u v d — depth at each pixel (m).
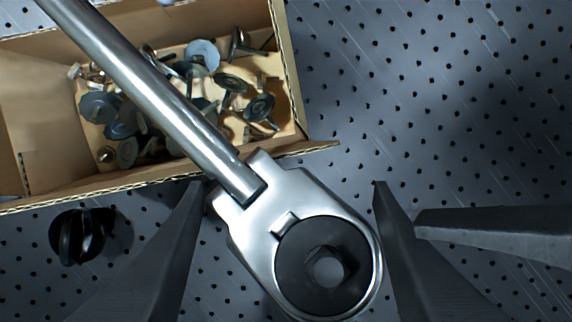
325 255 0.122
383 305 0.487
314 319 0.133
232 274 0.476
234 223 0.136
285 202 0.137
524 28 0.454
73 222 0.403
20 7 0.434
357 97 0.457
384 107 0.459
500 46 0.456
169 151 0.406
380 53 0.452
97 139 0.431
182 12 0.326
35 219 0.461
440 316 0.087
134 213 0.464
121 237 0.467
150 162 0.447
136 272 0.099
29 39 0.315
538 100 0.464
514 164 0.472
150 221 0.466
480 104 0.463
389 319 0.489
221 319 0.482
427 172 0.470
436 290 0.093
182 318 0.480
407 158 0.467
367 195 0.471
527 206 0.098
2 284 0.468
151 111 0.141
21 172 0.317
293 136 0.406
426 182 0.471
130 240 0.467
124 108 0.383
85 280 0.471
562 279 0.491
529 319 0.496
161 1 0.438
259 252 0.135
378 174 0.468
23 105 0.337
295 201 0.137
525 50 0.457
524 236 0.087
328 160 0.464
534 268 0.488
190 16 0.342
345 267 0.121
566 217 0.088
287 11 0.444
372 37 0.450
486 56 0.457
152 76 0.142
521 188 0.476
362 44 0.450
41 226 0.462
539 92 0.463
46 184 0.342
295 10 0.444
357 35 0.449
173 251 0.106
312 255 0.134
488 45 0.455
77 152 0.405
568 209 0.091
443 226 0.098
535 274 0.489
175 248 0.108
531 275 0.489
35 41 0.324
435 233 0.099
